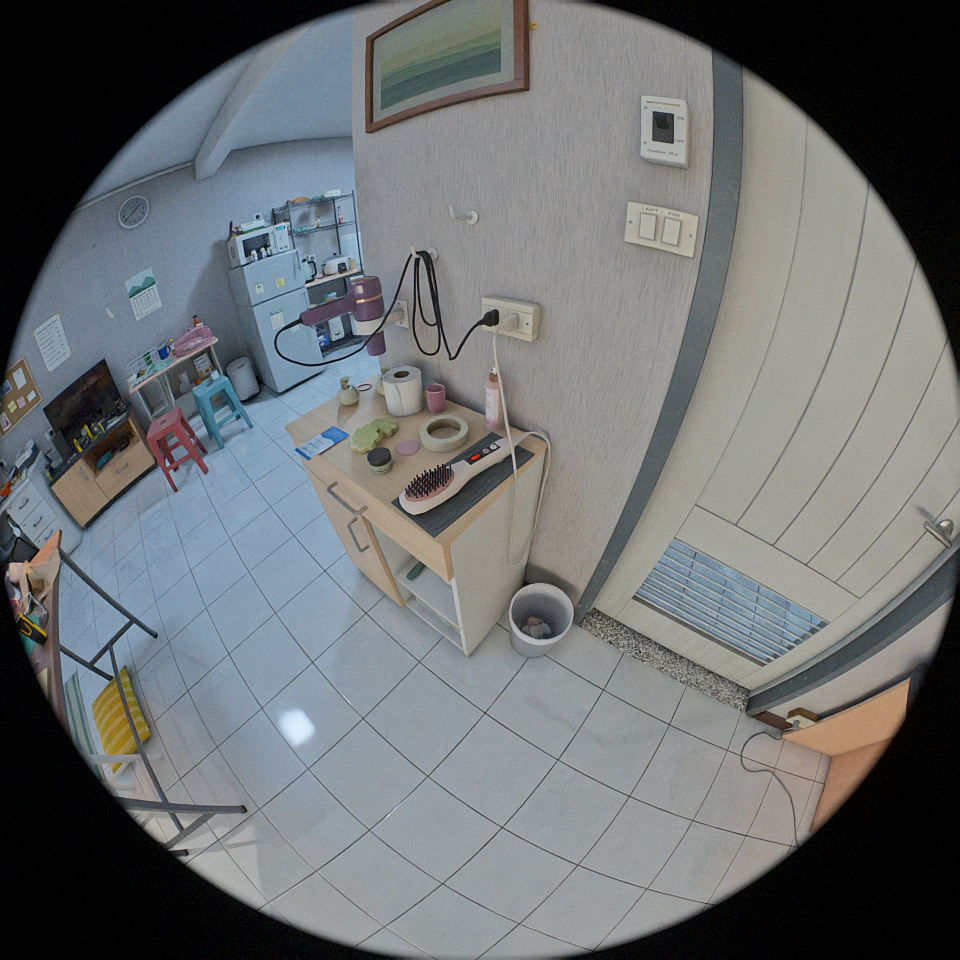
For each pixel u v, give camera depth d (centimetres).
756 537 62.4
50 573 39.1
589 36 16.8
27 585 28.4
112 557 124.8
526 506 84.9
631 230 39.8
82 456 124.6
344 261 260.4
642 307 47.6
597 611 121.5
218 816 48.8
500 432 79.4
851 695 42.8
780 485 53.0
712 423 57.9
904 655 26.7
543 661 108.4
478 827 64.8
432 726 91.3
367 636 114.9
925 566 25.3
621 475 70.4
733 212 28.0
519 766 80.8
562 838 60.0
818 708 54.5
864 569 41.4
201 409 198.1
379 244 73.6
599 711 93.0
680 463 67.9
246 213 180.7
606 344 56.0
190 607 113.6
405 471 69.8
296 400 246.8
